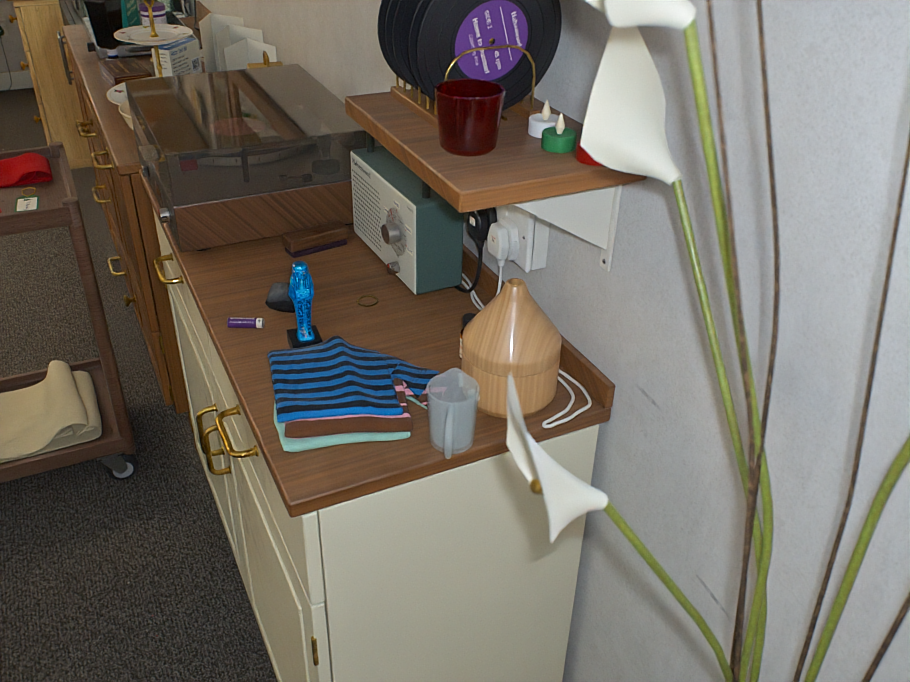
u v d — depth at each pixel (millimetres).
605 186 865
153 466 2118
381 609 1042
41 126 4203
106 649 1665
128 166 1687
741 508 866
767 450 812
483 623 1153
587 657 1267
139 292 1975
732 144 766
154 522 1956
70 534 1918
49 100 3569
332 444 965
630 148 615
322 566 967
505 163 857
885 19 603
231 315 1207
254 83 1783
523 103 988
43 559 1854
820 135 676
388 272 1279
